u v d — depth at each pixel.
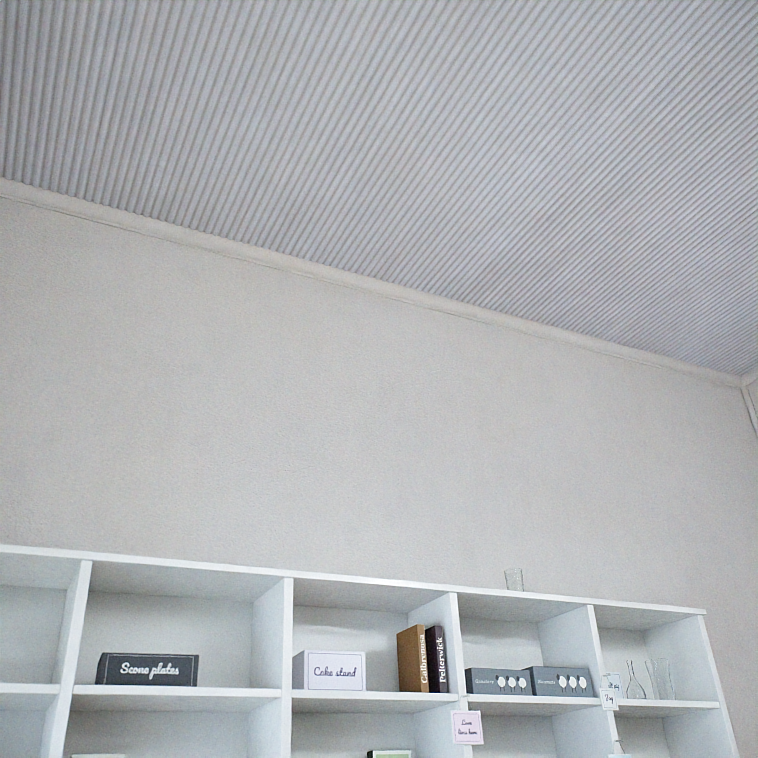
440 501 3.115
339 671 2.302
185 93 2.582
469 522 3.130
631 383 4.051
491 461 3.344
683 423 4.083
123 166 2.850
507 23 2.409
